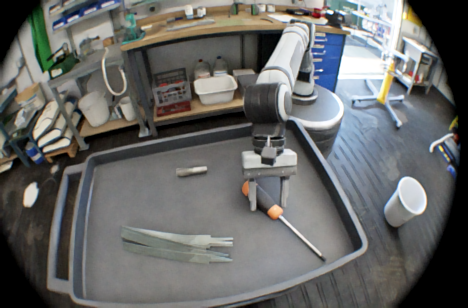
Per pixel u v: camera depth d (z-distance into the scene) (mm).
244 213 486
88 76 1732
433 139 1644
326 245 407
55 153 1682
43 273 932
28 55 1372
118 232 456
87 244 426
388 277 848
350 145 1677
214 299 314
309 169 560
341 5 4822
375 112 2004
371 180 1402
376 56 3419
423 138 1669
